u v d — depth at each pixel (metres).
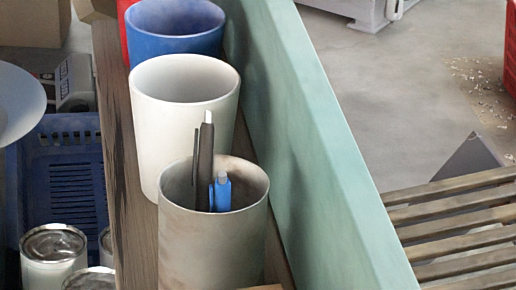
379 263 0.662
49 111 1.700
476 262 2.037
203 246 0.800
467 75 3.657
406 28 3.928
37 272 1.248
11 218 1.390
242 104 1.104
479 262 2.036
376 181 3.126
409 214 2.178
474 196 2.193
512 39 3.471
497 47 3.831
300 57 0.873
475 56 3.770
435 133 3.349
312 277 0.820
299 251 0.863
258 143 1.023
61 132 1.597
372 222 0.695
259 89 1.005
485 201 2.183
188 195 0.858
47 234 1.285
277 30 0.912
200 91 0.989
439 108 3.473
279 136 0.922
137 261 0.907
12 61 1.835
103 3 1.864
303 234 0.845
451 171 2.820
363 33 3.884
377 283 0.648
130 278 0.889
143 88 0.969
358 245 0.686
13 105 1.238
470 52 3.793
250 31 1.039
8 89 1.259
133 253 0.915
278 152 0.929
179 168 0.842
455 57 3.759
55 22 1.855
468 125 3.394
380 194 2.243
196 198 0.839
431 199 2.831
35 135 1.592
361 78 3.616
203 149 0.833
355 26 3.906
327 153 0.760
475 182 2.232
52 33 1.864
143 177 0.969
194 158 0.835
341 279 0.733
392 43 3.828
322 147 0.770
